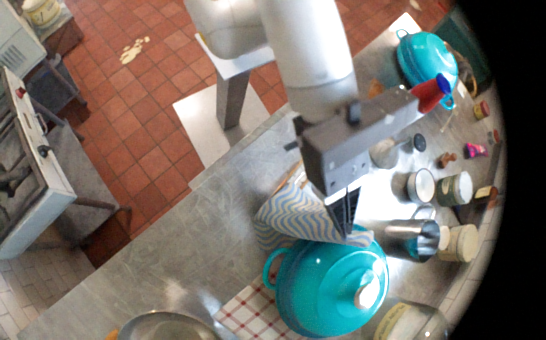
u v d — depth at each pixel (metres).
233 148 0.638
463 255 0.406
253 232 0.548
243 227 0.550
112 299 0.506
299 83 0.220
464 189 0.460
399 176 0.581
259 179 0.573
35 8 0.813
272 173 0.576
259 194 0.566
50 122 1.538
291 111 0.609
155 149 1.510
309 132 0.193
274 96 1.598
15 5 0.679
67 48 1.604
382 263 0.396
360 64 0.651
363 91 0.630
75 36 1.582
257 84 1.614
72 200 0.734
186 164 1.496
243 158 0.582
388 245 0.518
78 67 1.633
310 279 0.406
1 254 0.572
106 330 0.486
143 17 1.733
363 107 0.194
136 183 1.467
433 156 0.597
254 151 0.586
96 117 1.549
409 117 0.189
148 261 0.529
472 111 0.647
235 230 0.549
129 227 1.411
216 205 0.559
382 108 0.186
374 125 0.178
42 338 0.461
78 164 1.215
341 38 0.193
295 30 0.190
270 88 1.612
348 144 0.179
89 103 1.569
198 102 1.562
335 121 0.193
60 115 1.549
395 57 0.668
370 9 1.852
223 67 0.814
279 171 0.578
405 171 0.584
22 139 0.613
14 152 0.751
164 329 0.491
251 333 0.496
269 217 0.496
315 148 0.182
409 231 0.452
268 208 0.518
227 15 0.237
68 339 0.470
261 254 0.538
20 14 0.729
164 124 1.544
